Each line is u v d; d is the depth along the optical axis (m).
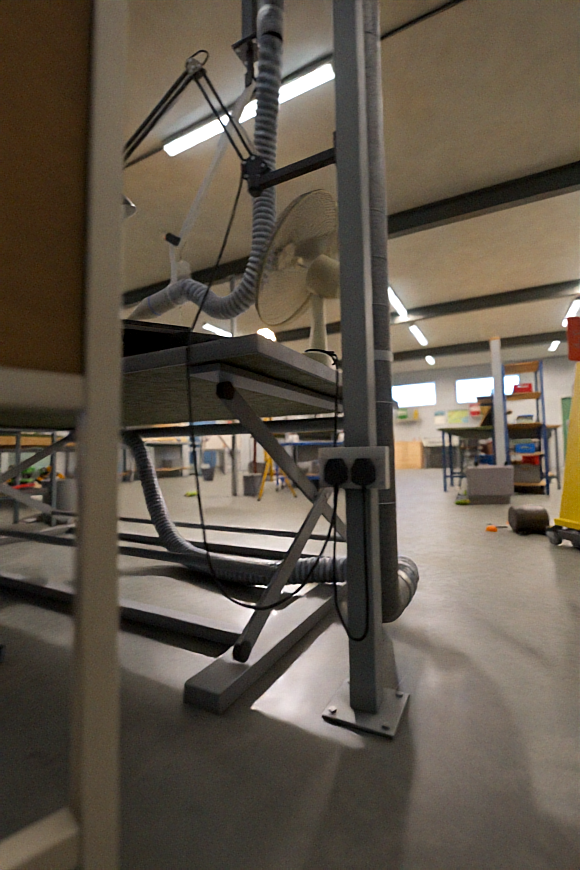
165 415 2.105
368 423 0.853
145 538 2.524
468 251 5.256
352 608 0.848
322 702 0.871
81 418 0.413
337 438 8.010
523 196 3.858
